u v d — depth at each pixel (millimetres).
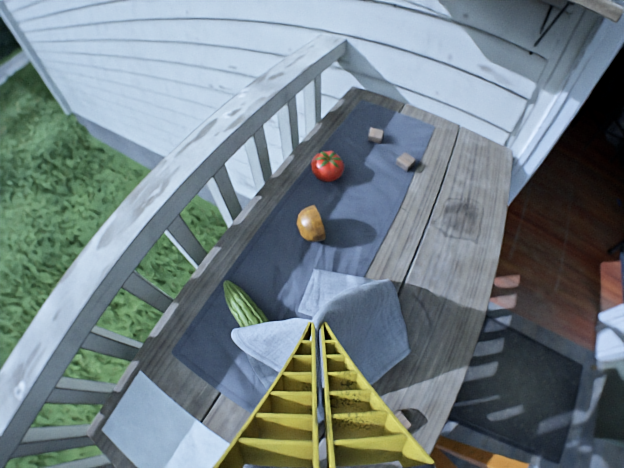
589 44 309
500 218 477
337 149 567
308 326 181
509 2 356
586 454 717
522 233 1337
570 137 1806
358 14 541
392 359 360
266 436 111
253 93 485
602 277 1161
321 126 607
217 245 461
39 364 237
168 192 369
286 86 497
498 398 921
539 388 914
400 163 530
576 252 1257
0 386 214
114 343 377
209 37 794
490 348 1040
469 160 554
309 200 503
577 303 1103
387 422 108
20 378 224
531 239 1315
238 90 948
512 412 879
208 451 295
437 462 666
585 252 1253
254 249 456
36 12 1121
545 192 1486
